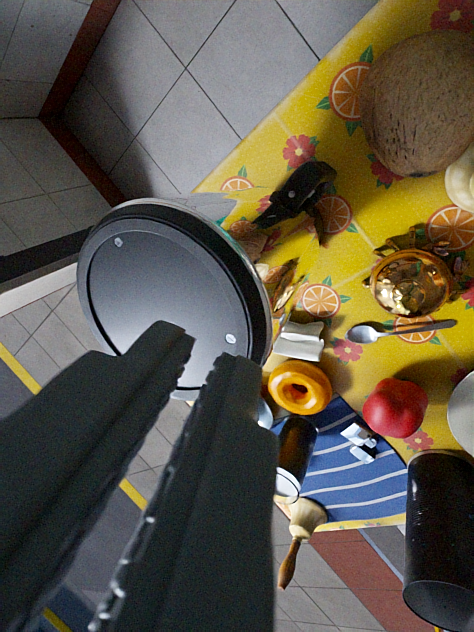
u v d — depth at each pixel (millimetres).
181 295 243
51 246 1086
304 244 327
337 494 694
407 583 421
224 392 67
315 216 445
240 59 1102
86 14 1134
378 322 503
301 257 311
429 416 536
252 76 1110
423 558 425
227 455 51
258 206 293
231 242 222
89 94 1370
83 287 280
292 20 1003
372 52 370
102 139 1438
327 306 524
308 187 321
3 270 954
